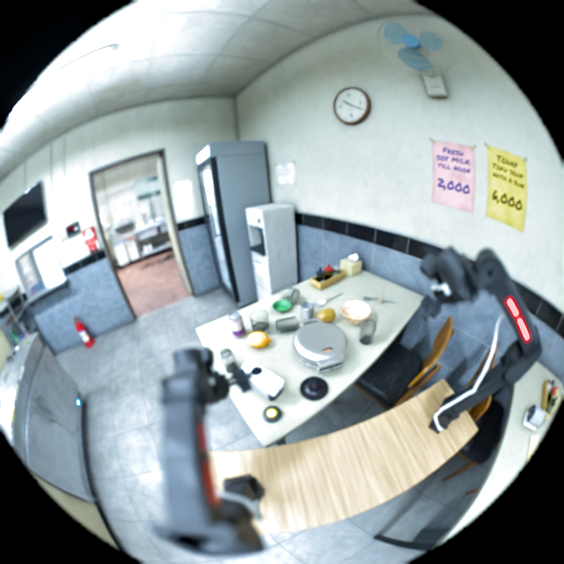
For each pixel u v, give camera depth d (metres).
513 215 0.368
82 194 1.315
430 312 0.357
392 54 0.411
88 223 1.492
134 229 4.477
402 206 0.962
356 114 0.886
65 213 1.237
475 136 0.380
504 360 0.189
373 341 0.784
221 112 1.867
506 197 0.374
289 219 1.767
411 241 0.987
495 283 0.186
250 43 0.719
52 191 0.994
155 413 1.129
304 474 0.347
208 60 0.873
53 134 0.602
